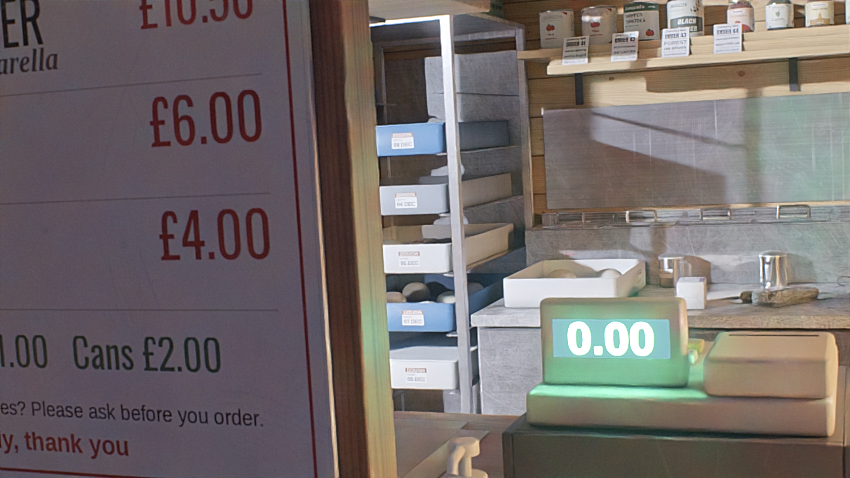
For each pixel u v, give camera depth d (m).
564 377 1.176
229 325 1.028
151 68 1.029
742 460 1.066
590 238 3.244
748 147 3.317
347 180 0.981
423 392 3.724
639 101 3.421
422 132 2.918
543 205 3.562
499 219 3.568
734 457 1.068
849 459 1.031
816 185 3.261
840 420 1.117
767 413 1.073
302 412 1.011
